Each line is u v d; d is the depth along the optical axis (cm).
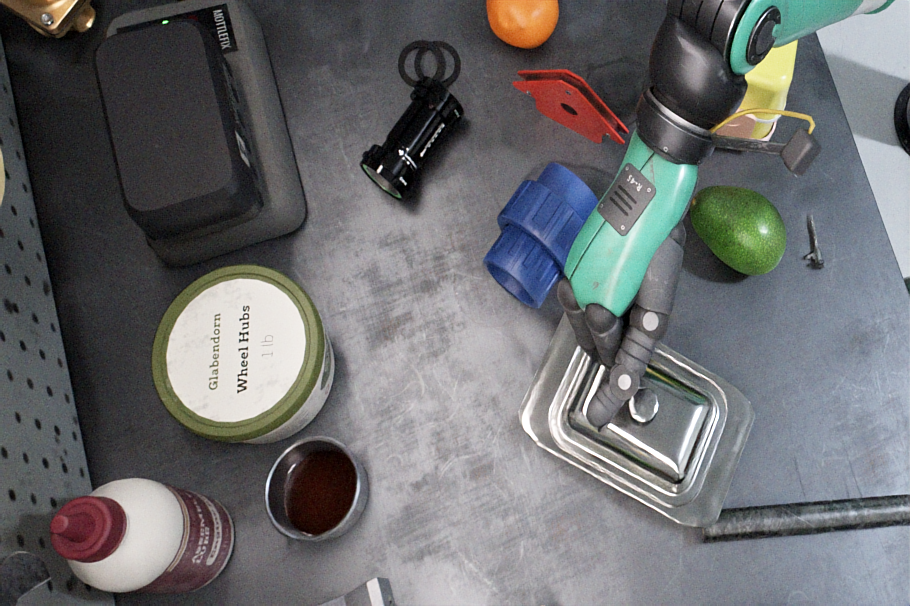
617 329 68.5
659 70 66.1
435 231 84.3
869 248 97.0
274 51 84.1
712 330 89.7
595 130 88.6
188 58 69.2
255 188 72.0
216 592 72.5
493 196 86.7
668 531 83.7
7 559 47.3
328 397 78.3
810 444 89.7
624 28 95.0
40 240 72.8
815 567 86.8
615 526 82.5
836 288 94.7
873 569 88.4
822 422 90.6
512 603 78.5
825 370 92.1
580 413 79.4
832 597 86.6
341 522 72.2
